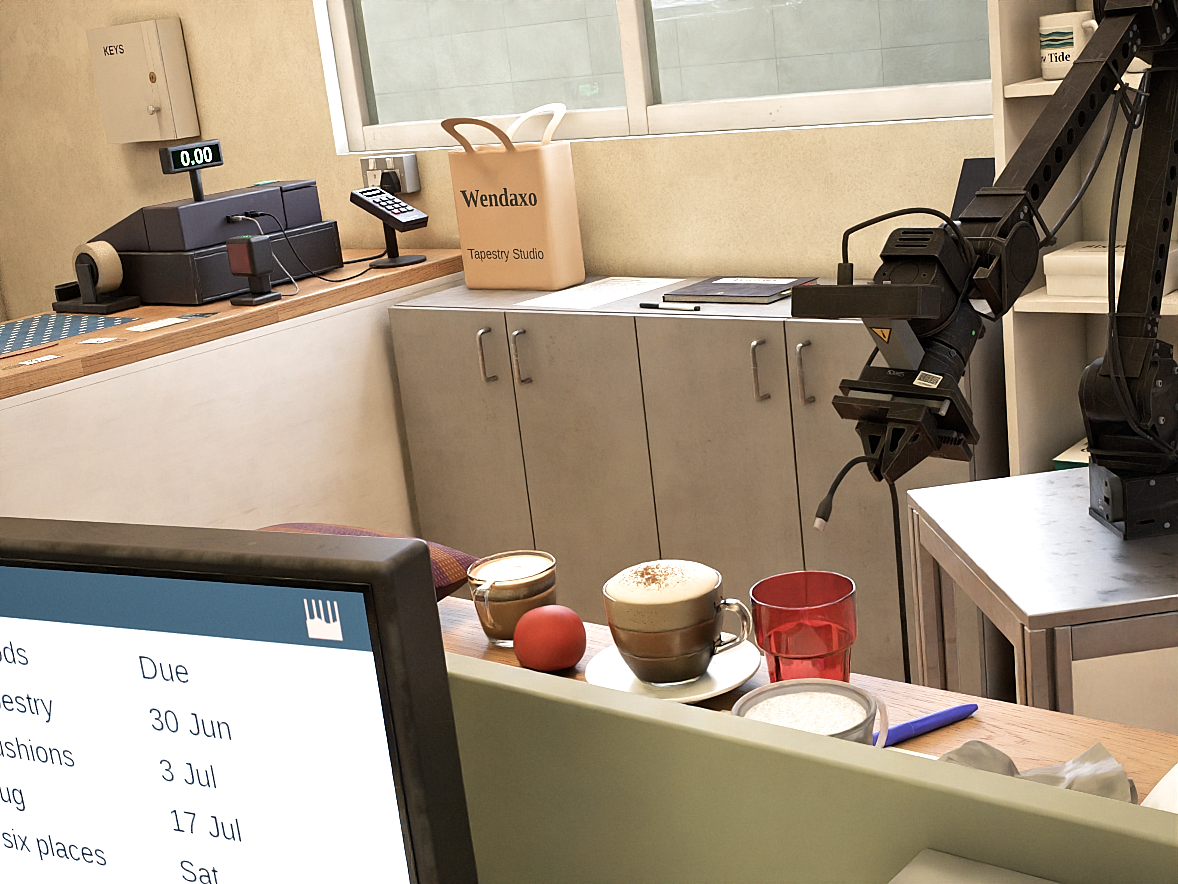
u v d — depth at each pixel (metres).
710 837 0.935
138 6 4.217
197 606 0.861
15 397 2.786
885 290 1.249
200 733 0.888
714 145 3.198
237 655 0.858
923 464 2.673
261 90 4.004
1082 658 1.511
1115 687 2.608
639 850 0.976
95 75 4.272
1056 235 2.672
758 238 3.193
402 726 0.821
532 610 1.382
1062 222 1.421
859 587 2.824
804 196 3.099
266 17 3.919
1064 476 1.883
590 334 3.057
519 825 1.041
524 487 3.283
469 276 3.480
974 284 1.347
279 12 3.885
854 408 1.331
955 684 1.925
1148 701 2.578
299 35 3.863
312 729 0.848
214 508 3.135
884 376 1.331
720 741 0.909
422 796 0.832
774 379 2.816
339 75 3.872
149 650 0.887
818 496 2.826
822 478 2.810
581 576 3.250
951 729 1.191
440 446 3.409
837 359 2.723
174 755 0.902
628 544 3.144
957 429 1.320
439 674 0.842
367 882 0.862
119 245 3.426
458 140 3.358
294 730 0.854
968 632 2.708
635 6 3.277
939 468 2.656
